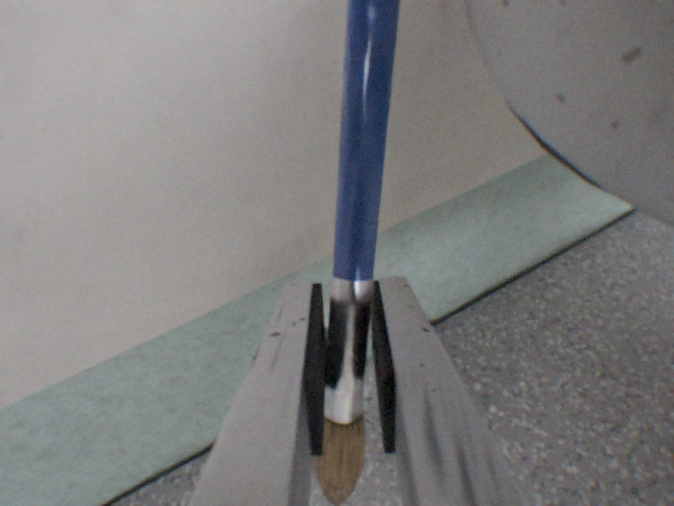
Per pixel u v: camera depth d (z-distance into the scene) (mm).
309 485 74
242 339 226
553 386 267
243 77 147
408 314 86
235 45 139
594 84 51
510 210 278
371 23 74
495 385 271
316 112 168
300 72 155
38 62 117
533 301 311
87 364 186
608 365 273
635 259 327
